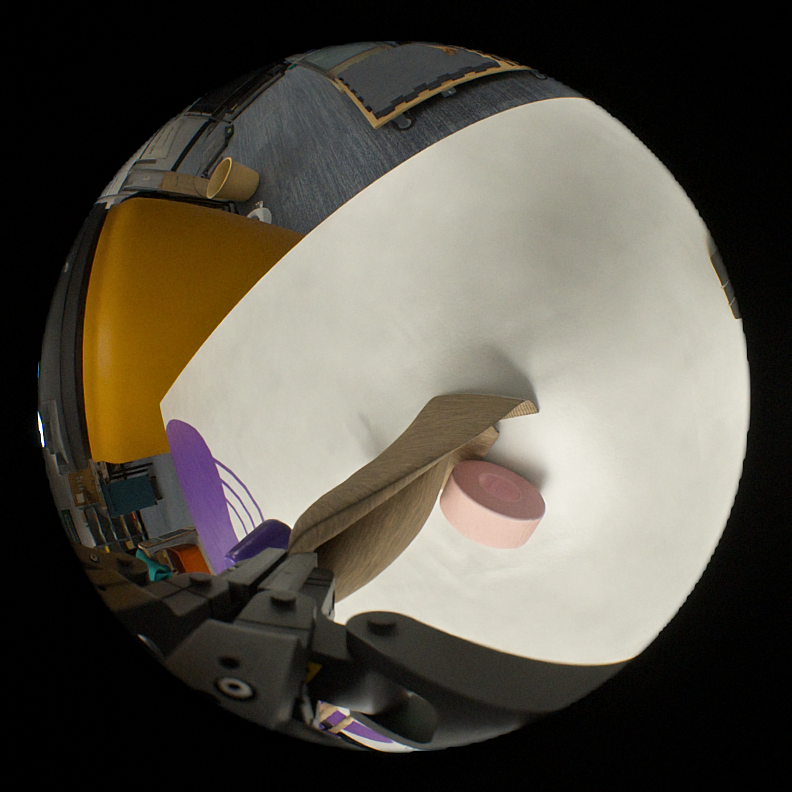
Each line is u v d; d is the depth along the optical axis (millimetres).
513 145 181
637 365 165
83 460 534
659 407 158
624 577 172
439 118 902
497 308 213
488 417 166
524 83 656
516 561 223
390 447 189
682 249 127
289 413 341
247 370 378
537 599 214
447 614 264
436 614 271
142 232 523
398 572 288
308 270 303
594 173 153
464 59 575
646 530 164
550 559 208
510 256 202
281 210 1400
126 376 551
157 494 3403
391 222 248
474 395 207
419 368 251
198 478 524
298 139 1304
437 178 220
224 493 465
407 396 260
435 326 240
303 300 311
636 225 146
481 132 191
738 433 109
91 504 4137
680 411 148
